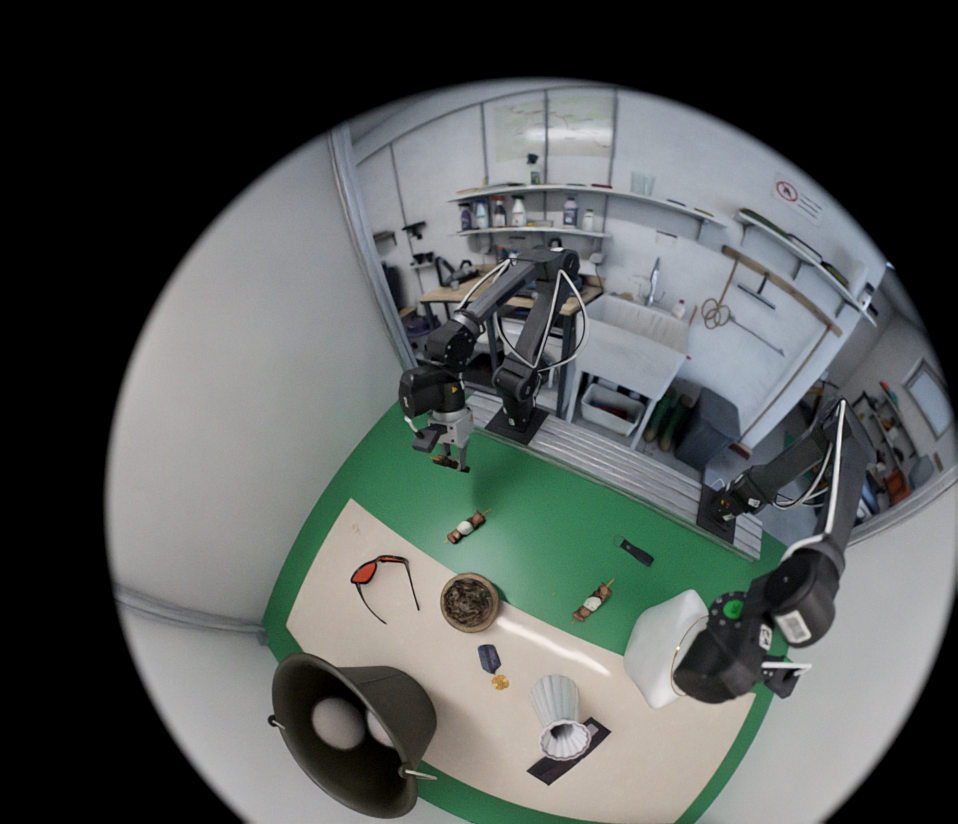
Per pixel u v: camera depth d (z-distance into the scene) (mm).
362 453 642
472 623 397
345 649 418
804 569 100
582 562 517
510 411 550
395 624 455
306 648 401
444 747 339
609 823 223
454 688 404
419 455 631
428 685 403
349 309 380
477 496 580
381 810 114
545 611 476
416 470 611
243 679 192
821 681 197
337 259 245
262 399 291
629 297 1058
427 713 336
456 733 358
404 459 627
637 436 1465
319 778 115
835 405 121
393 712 246
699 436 1323
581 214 702
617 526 548
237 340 154
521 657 437
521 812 258
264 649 350
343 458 624
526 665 430
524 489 586
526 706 392
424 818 190
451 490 586
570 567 513
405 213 800
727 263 574
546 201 669
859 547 243
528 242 978
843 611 236
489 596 426
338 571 496
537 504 571
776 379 931
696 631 268
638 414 1644
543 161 382
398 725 231
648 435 1631
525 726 372
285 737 134
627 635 451
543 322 398
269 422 336
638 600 480
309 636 417
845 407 105
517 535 541
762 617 129
